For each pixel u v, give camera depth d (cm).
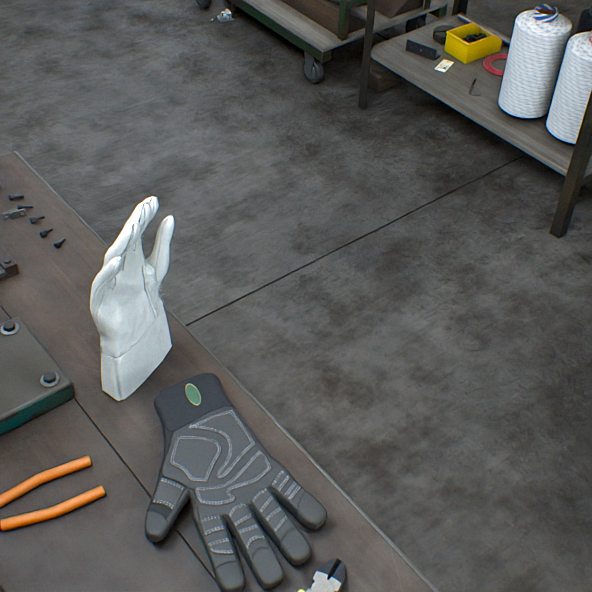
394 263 259.7
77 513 97.7
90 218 269.5
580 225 275.4
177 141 300.4
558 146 266.6
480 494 203.6
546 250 266.3
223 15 361.9
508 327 242.4
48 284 123.4
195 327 238.2
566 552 194.1
